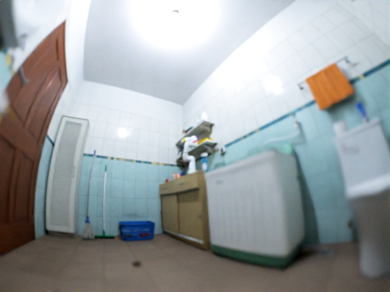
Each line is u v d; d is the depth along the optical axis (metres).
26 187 0.768
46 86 0.905
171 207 1.982
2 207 0.374
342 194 0.723
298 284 0.425
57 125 1.453
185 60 2.149
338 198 0.746
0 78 0.248
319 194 0.893
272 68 1.388
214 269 0.836
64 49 0.958
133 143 2.413
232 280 0.649
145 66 2.171
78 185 1.640
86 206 1.676
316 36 0.862
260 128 1.505
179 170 2.773
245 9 1.261
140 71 2.258
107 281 0.570
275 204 0.774
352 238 0.552
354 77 0.628
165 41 1.760
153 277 0.722
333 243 0.674
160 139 2.746
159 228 2.198
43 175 1.154
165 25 1.502
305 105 1.070
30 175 0.863
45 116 1.064
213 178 1.304
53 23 0.517
